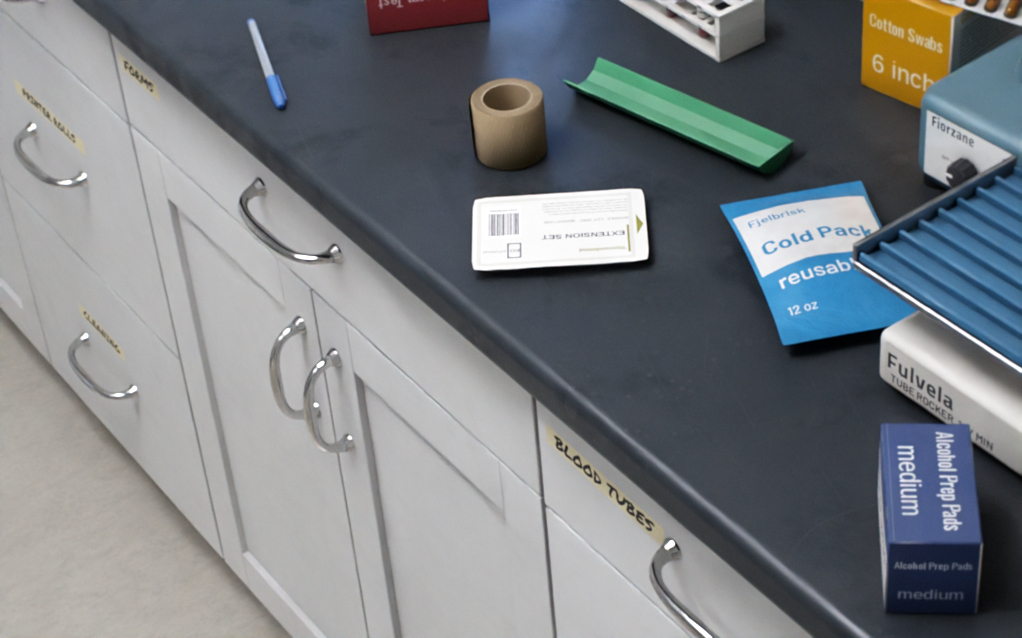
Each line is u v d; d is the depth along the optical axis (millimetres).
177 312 2274
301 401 2086
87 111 2245
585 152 1712
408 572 2034
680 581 1539
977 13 1675
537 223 1626
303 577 2318
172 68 1874
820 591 1325
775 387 1475
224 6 1933
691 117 1730
